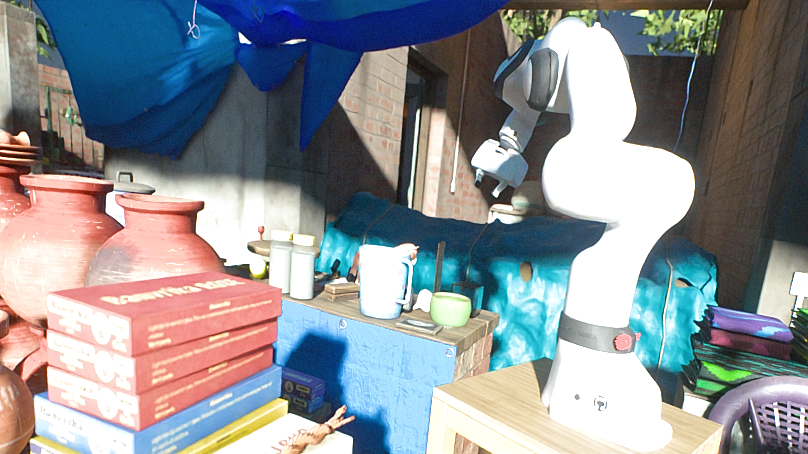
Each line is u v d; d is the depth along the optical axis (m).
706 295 2.460
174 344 0.564
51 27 3.460
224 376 0.660
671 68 7.018
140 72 3.343
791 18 2.723
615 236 0.825
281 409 0.755
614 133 0.797
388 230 3.240
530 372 1.035
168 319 0.551
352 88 3.611
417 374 1.241
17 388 0.875
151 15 3.077
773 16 3.249
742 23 4.670
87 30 3.326
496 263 2.808
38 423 0.584
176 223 1.189
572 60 0.908
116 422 0.545
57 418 0.570
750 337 1.179
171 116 3.444
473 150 6.272
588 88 0.851
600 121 0.793
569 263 2.706
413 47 4.357
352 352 1.303
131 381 0.524
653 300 2.546
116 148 3.855
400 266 1.301
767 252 2.291
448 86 5.218
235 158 3.402
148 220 1.158
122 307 0.539
